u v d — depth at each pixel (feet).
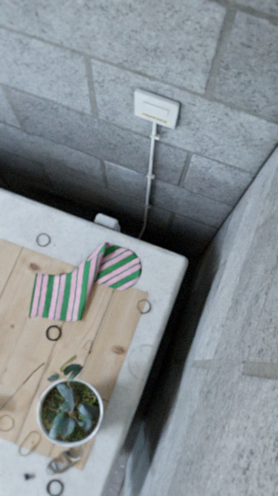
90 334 3.337
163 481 2.546
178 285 3.443
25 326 3.340
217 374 2.136
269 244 2.045
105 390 3.261
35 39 2.821
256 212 2.778
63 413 2.847
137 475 4.018
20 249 3.453
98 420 2.903
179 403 3.047
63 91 3.302
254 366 1.585
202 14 2.133
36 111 3.775
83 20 2.479
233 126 2.927
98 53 2.716
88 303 3.382
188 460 2.082
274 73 2.337
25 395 3.244
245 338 1.841
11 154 5.050
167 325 6.133
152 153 3.644
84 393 2.934
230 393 1.758
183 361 3.693
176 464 2.354
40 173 5.314
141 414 5.901
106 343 3.326
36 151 4.664
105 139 3.794
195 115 2.965
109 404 3.246
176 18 2.218
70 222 3.507
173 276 3.439
